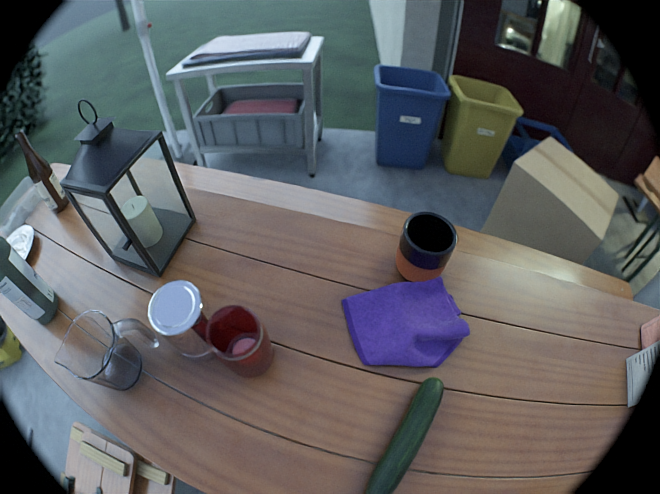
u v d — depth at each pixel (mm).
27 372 1010
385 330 432
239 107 1754
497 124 1465
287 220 577
